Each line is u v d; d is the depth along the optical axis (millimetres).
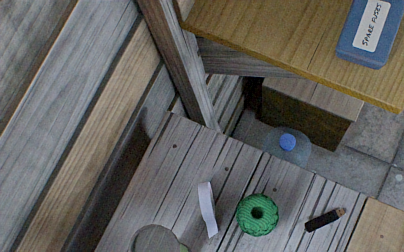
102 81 613
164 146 730
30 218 581
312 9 631
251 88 1579
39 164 552
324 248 684
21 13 420
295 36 624
